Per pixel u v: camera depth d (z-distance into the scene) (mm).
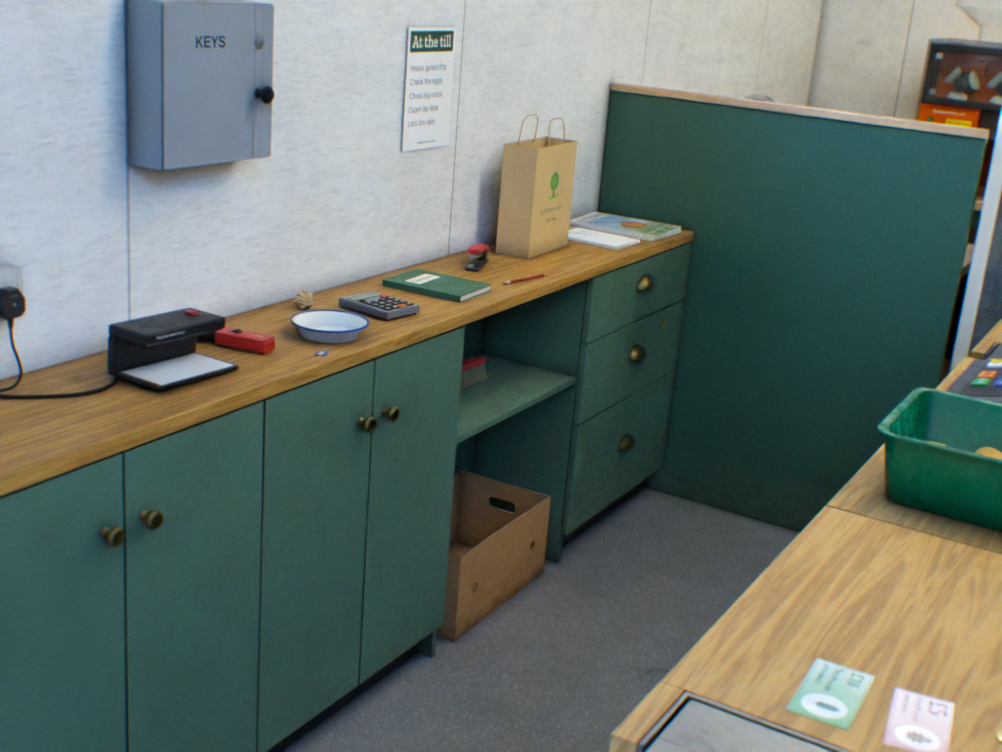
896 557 1818
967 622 1646
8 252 2188
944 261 3653
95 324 2397
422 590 3012
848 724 1394
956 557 1834
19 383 2216
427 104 3180
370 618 2833
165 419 2109
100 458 2000
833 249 3809
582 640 3312
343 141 2928
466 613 3278
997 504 1916
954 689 1484
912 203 3661
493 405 3268
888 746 1361
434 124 3228
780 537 4026
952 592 1725
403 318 2802
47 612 1980
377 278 3126
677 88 4537
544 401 3620
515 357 3636
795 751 1338
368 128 3000
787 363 3966
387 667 3072
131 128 2350
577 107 3901
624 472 3975
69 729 2081
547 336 3565
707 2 4597
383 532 2798
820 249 3829
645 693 3093
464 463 3756
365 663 2858
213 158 2437
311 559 2578
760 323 3981
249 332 2509
